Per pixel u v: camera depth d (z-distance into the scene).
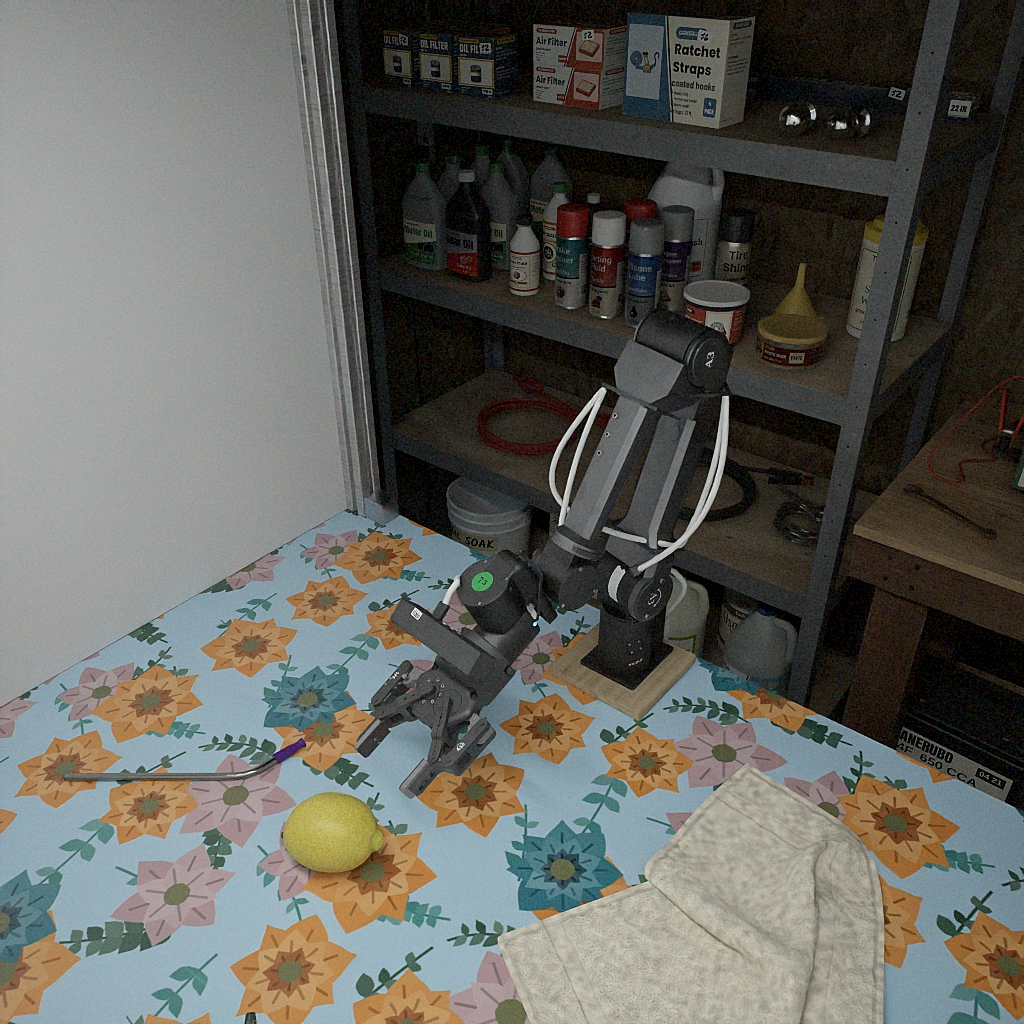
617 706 1.124
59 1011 0.830
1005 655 2.150
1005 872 0.941
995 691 1.765
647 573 1.069
